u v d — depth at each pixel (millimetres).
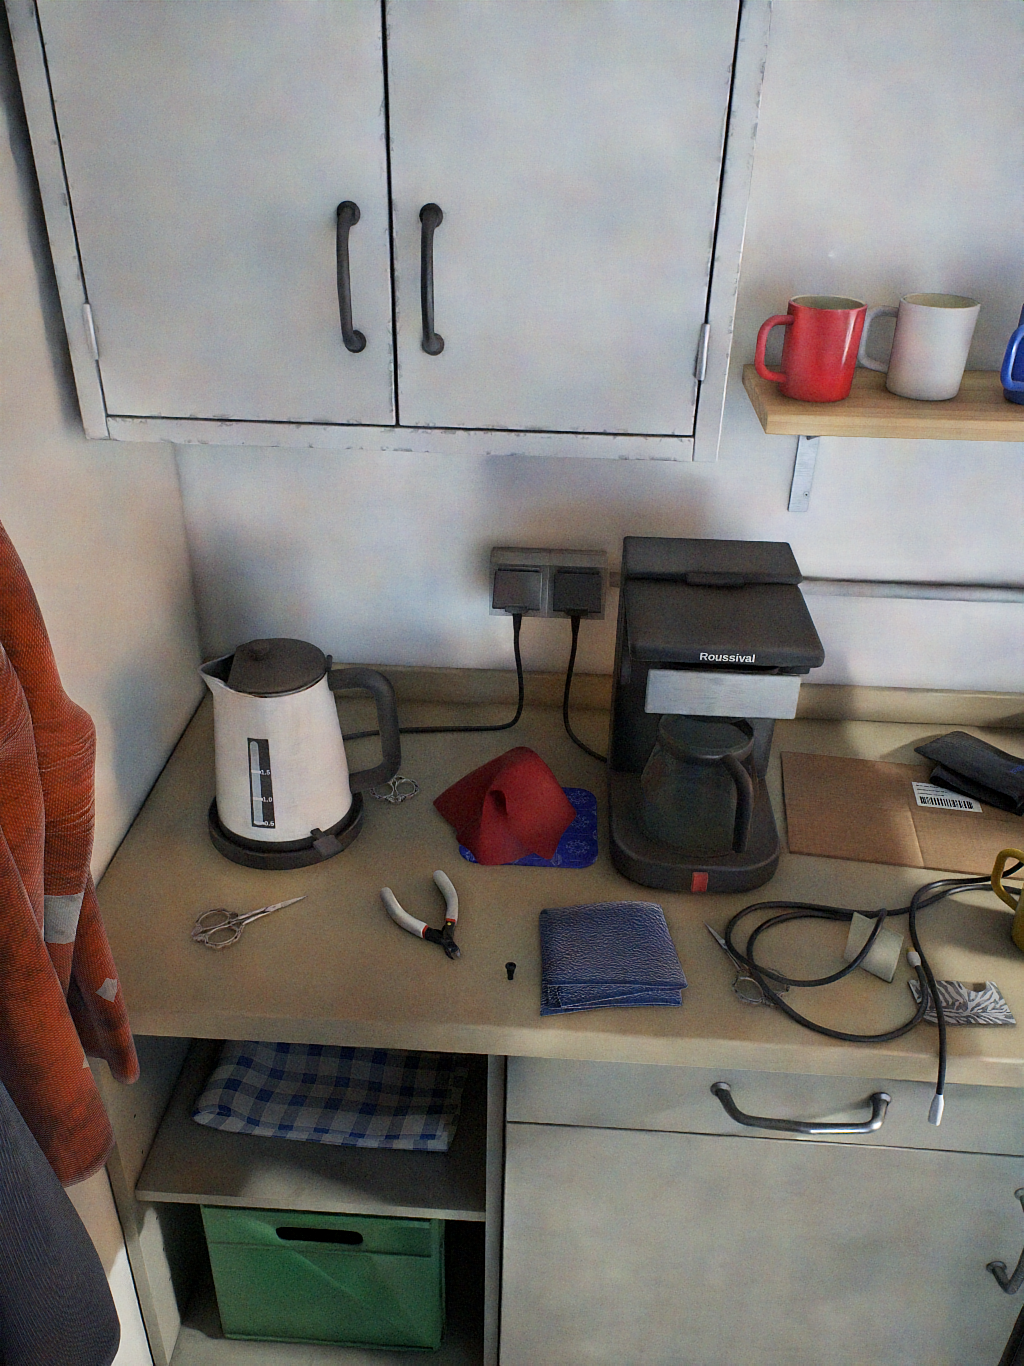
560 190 964
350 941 1157
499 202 972
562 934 1149
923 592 1431
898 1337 1335
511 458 1399
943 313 1150
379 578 1494
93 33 927
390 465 1413
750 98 921
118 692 1268
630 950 1134
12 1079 816
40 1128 843
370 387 1061
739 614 1143
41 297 1045
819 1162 1188
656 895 1226
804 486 1391
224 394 1073
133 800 1329
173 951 1141
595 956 1125
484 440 1080
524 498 1425
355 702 1564
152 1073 1380
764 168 1218
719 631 1110
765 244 1256
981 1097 1123
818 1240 1254
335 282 1014
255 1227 1399
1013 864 1277
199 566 1501
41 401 1053
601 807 1363
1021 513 1396
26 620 731
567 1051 1070
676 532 1436
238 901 1207
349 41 918
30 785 757
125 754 1298
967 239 1242
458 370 1047
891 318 1288
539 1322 1366
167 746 1439
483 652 1542
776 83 1177
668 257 986
